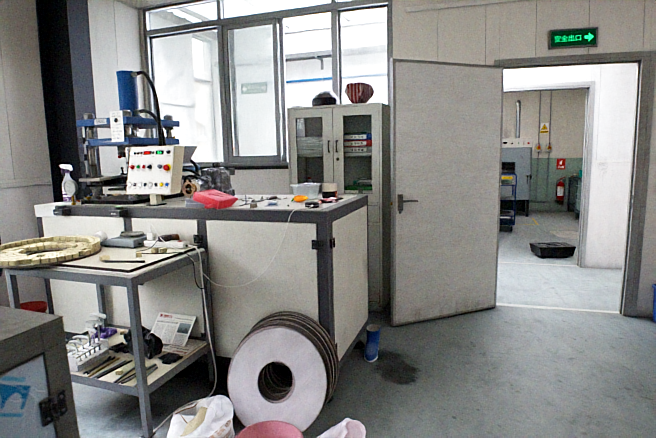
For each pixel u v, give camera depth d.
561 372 2.738
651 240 3.478
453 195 3.575
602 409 2.320
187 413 2.103
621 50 3.344
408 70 3.277
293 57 5.670
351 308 2.754
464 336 3.337
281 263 2.401
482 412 2.349
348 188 3.876
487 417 2.302
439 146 3.464
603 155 4.892
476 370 2.810
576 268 5.117
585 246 5.086
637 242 3.504
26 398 0.765
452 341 3.256
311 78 5.852
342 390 2.620
